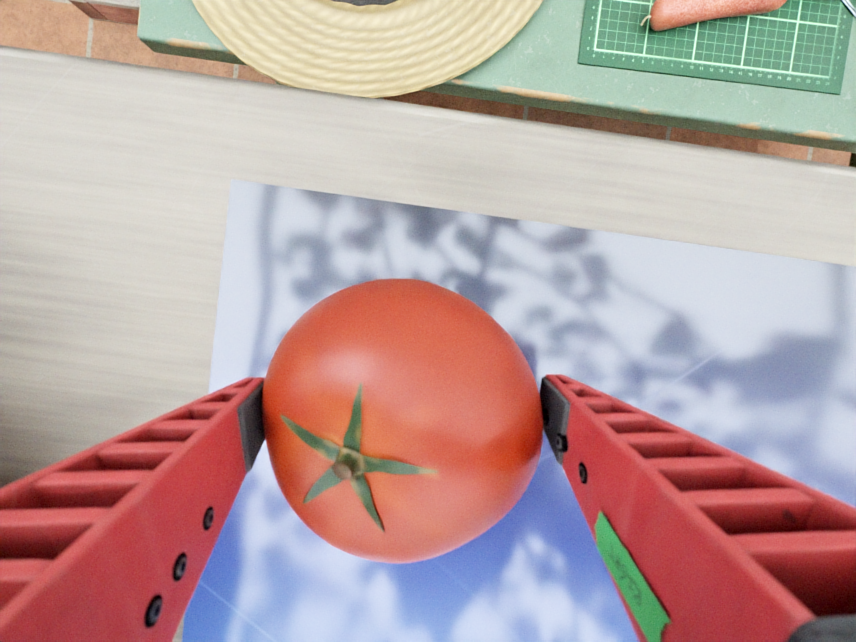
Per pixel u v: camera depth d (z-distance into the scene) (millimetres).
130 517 51
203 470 69
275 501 134
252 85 129
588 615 137
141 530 53
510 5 417
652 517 58
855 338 132
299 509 87
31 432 133
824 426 133
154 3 421
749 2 396
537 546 135
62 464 60
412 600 136
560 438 89
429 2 415
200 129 127
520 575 136
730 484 63
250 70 860
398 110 128
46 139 127
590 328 131
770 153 876
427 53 418
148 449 65
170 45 428
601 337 131
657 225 130
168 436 73
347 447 79
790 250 130
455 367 77
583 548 135
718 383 132
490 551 135
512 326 131
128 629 51
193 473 66
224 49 427
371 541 84
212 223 129
